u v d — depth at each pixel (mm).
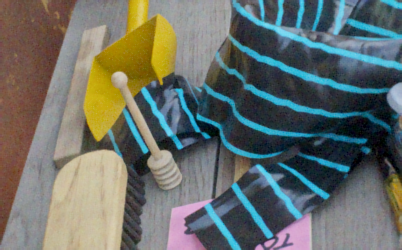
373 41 758
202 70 969
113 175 823
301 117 776
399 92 735
